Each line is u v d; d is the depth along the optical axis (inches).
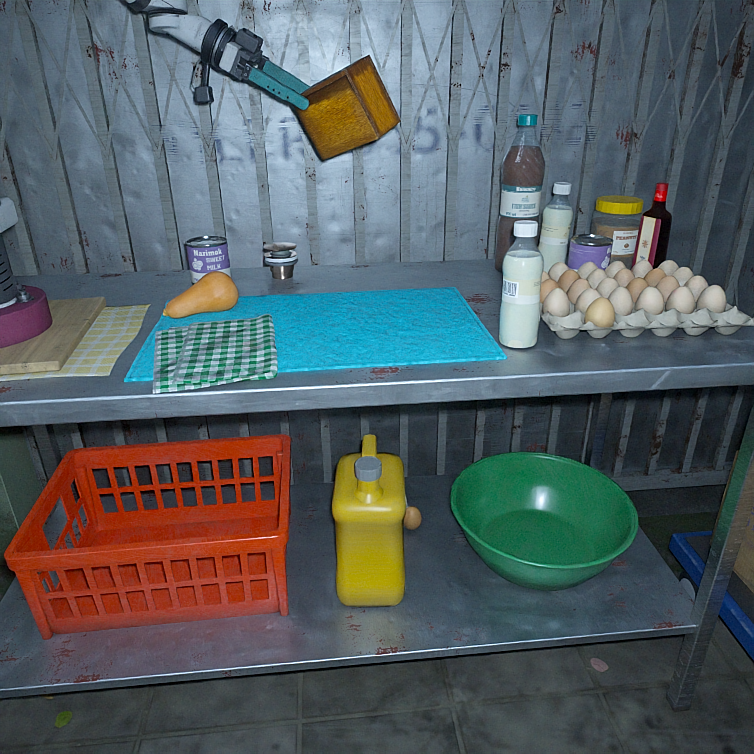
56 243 53.73
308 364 32.68
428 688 48.70
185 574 48.01
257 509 54.06
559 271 41.82
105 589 41.45
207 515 53.69
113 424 60.92
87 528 50.98
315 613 44.60
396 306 40.77
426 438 66.55
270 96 50.40
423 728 45.74
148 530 52.70
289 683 49.23
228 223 54.49
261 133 50.68
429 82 50.23
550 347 34.84
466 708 47.07
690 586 54.31
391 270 48.82
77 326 36.50
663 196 43.41
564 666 50.44
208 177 51.75
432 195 55.25
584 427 67.58
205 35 37.56
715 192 56.85
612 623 43.59
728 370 32.81
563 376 31.93
